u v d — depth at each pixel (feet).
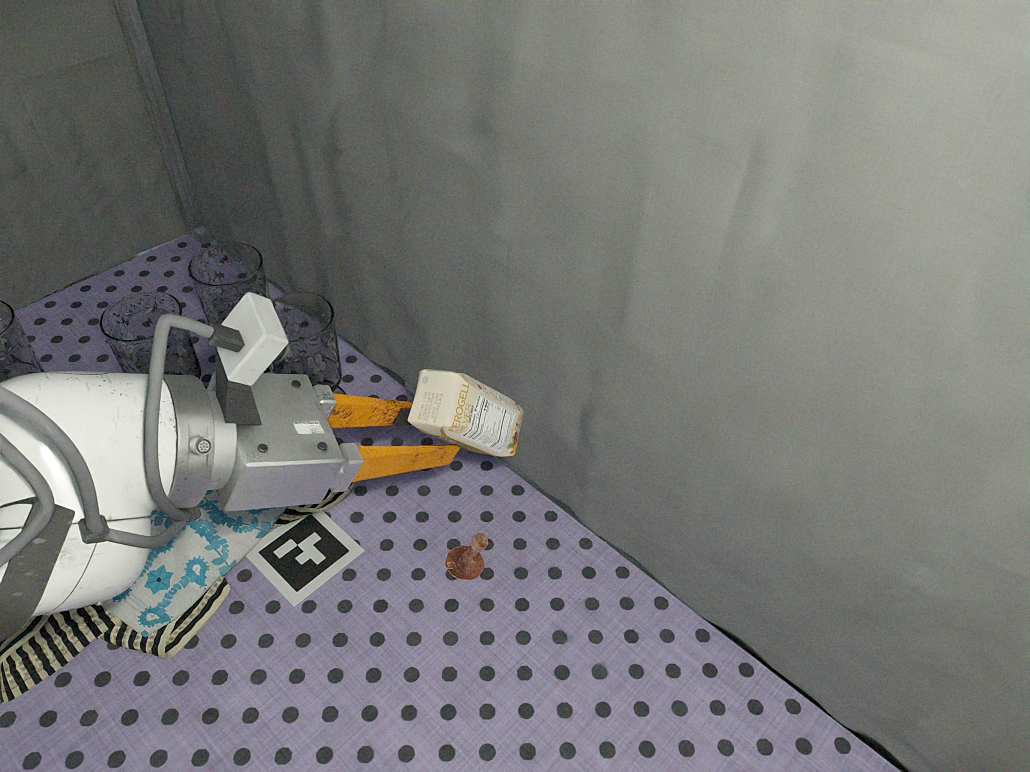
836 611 2.035
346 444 1.634
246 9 2.516
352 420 1.797
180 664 2.311
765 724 2.248
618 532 2.584
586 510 2.639
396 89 2.199
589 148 1.808
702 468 2.112
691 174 1.638
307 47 2.402
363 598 2.480
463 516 2.711
